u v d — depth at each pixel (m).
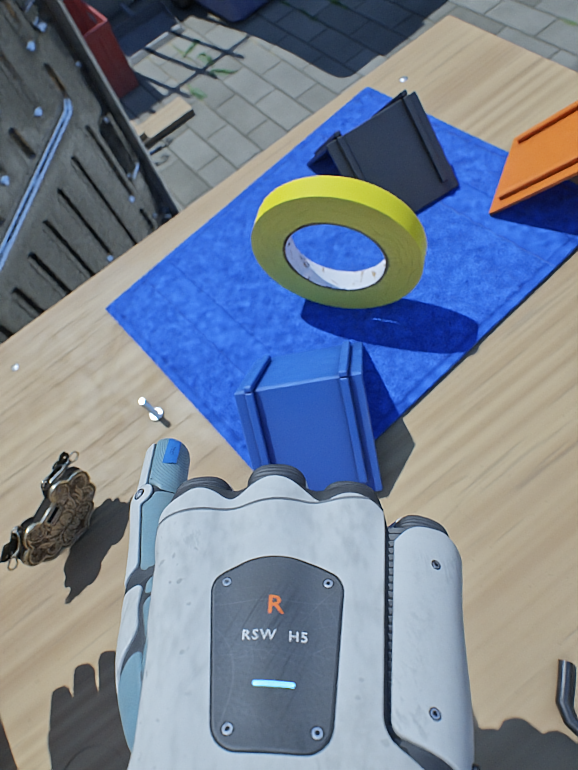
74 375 0.530
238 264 0.532
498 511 0.379
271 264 0.448
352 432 0.382
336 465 0.397
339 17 1.935
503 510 0.378
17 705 0.406
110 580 0.430
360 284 0.448
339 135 0.473
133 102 2.033
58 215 0.928
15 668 0.418
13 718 0.402
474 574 0.365
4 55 0.808
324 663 0.111
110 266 0.583
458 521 0.382
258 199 0.564
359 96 0.592
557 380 0.408
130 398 0.501
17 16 0.828
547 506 0.372
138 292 0.550
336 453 0.394
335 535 0.137
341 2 1.971
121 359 0.524
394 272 0.417
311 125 0.598
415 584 0.127
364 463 0.389
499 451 0.396
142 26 2.246
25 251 0.862
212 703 0.106
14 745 0.394
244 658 0.112
